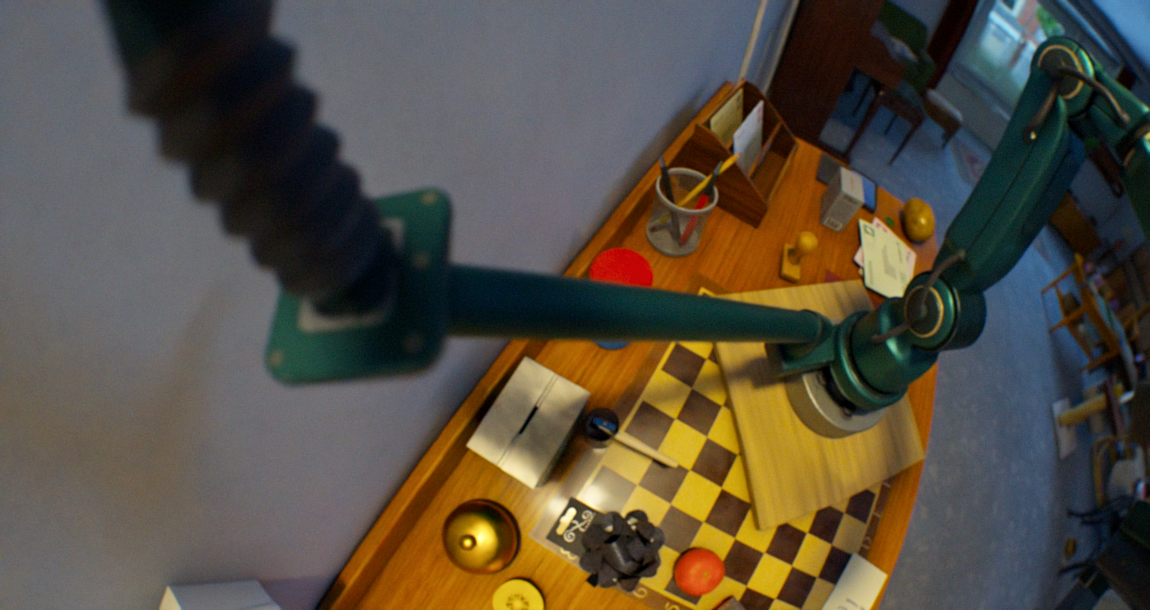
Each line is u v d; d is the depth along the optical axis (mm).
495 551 304
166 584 82
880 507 349
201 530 110
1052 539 669
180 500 96
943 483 968
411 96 139
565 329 136
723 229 545
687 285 496
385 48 112
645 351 452
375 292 89
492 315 119
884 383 288
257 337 125
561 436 318
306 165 55
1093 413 706
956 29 1772
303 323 87
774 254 526
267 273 118
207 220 84
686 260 516
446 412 342
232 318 109
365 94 118
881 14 2215
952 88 2405
